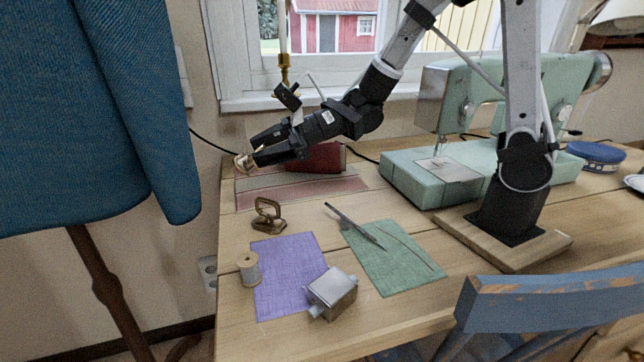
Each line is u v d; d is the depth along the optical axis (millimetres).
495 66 483
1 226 349
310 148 647
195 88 701
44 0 289
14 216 353
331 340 310
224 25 649
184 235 882
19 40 285
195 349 1022
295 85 461
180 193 448
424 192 510
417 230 484
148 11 354
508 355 381
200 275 973
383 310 343
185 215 470
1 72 290
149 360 715
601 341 666
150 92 370
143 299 949
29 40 289
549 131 397
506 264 390
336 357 301
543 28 972
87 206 395
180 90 412
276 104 729
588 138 913
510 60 352
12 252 753
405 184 567
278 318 334
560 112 560
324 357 296
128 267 876
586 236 469
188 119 729
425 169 568
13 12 275
